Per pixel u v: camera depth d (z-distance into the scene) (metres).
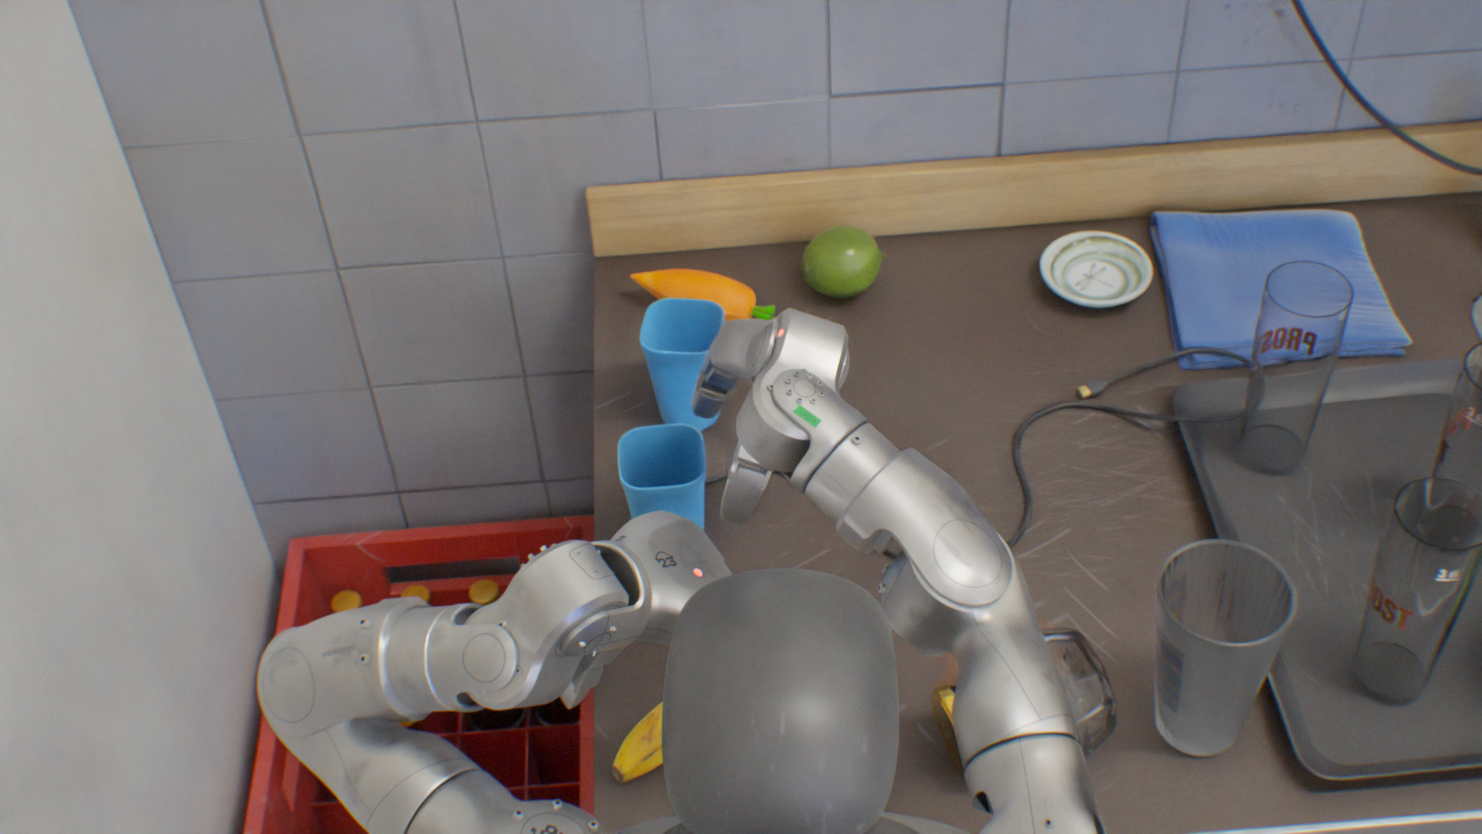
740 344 1.167
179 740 1.556
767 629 0.806
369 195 1.576
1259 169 1.598
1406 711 1.233
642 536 1.020
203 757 1.619
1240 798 1.194
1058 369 1.492
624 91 1.516
